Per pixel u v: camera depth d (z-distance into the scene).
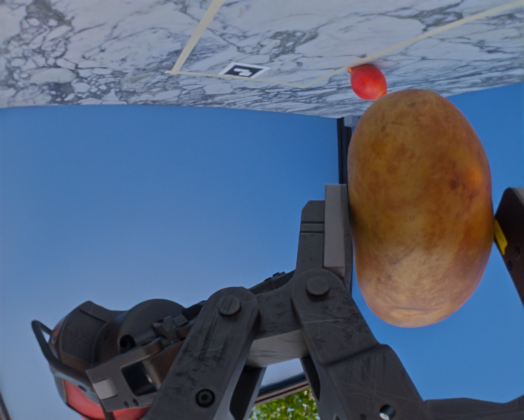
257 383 0.071
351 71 0.606
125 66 0.553
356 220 0.089
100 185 0.820
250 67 0.616
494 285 0.697
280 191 1.076
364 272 0.098
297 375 1.175
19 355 0.729
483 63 0.518
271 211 1.066
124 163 0.845
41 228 0.753
